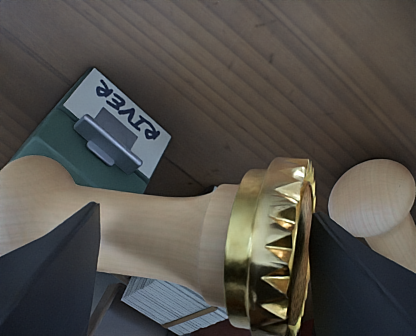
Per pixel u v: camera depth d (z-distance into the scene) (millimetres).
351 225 213
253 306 108
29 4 226
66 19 227
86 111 227
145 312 305
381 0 180
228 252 112
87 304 117
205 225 121
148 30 220
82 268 112
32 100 274
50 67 252
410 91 205
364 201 209
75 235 105
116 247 133
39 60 250
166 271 130
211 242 119
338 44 200
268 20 201
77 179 215
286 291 105
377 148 232
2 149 315
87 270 117
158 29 219
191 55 224
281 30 203
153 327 337
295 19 197
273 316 108
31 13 229
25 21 234
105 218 135
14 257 89
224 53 219
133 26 221
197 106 245
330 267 113
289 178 114
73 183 153
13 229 136
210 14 206
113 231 133
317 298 122
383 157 235
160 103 250
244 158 261
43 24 233
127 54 233
